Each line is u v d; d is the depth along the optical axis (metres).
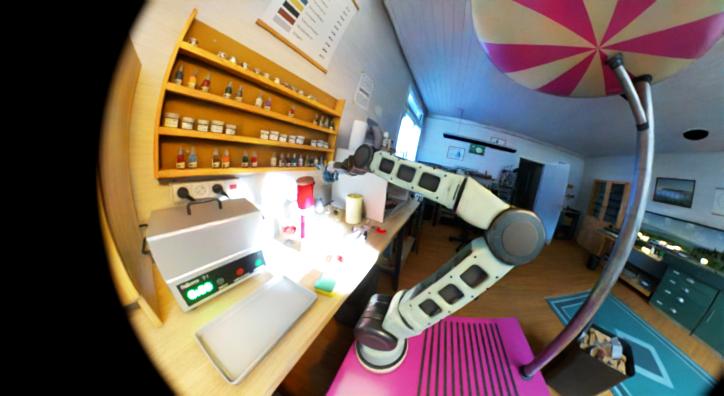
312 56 0.442
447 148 3.366
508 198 3.341
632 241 0.144
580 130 1.890
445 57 1.269
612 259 0.171
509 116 2.396
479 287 0.208
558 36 0.160
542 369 0.386
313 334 0.151
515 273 1.555
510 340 0.347
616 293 0.883
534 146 3.240
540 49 0.211
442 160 3.392
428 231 2.481
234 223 0.147
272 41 0.233
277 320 0.127
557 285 1.269
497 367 0.243
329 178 0.393
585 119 1.525
